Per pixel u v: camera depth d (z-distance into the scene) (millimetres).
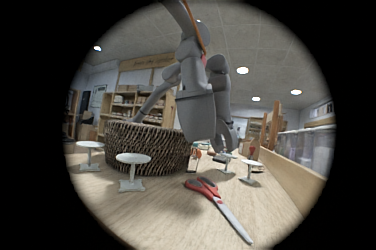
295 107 5135
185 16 267
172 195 234
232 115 6488
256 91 4324
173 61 2701
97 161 320
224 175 403
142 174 291
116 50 2810
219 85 401
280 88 3648
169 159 314
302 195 222
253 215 201
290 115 5521
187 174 361
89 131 3267
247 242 138
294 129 5434
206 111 242
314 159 323
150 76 2934
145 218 158
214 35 2036
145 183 261
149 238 125
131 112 2902
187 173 369
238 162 644
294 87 3340
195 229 155
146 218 158
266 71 2888
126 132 270
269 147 868
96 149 3116
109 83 3610
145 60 3013
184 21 276
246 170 506
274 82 3357
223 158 611
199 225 164
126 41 2428
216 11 1511
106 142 298
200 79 275
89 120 3448
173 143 325
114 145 281
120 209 163
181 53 299
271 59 2375
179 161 350
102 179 233
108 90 3602
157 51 2783
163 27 1970
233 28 1793
